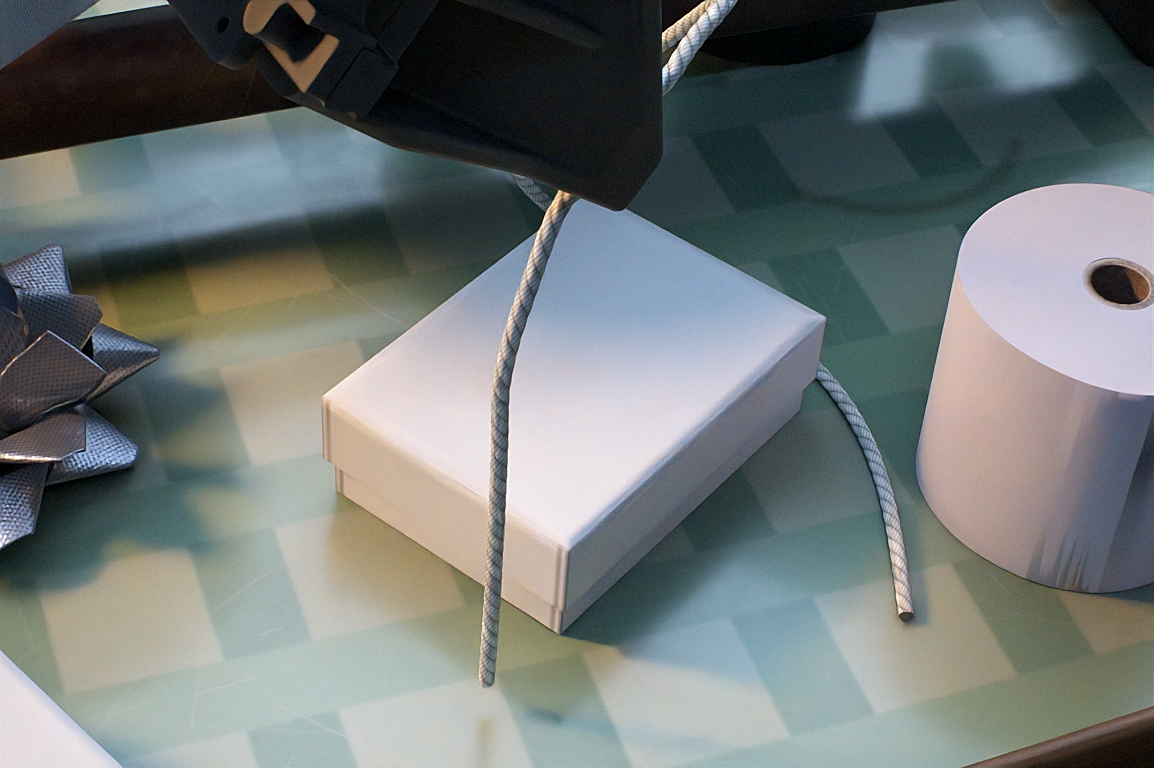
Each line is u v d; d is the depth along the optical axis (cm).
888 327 53.9
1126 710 45.9
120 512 48.4
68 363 47.9
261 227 55.3
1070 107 60.6
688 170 57.7
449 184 56.8
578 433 46.9
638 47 35.7
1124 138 59.8
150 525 48.2
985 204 57.4
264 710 44.9
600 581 47.0
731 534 48.9
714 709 45.5
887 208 57.1
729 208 56.7
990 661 46.7
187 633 46.1
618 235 51.5
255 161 57.1
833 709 45.6
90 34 52.2
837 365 52.9
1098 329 45.6
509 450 46.5
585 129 36.2
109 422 49.8
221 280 53.9
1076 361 44.9
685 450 46.9
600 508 45.4
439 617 46.8
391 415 47.0
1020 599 48.0
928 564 48.5
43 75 52.0
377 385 47.6
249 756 44.0
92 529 48.0
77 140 53.6
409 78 33.6
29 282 50.4
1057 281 46.6
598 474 46.1
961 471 48.1
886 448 51.0
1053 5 64.1
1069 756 42.6
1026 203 48.4
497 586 42.8
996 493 47.5
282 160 57.2
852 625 47.2
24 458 46.7
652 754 44.6
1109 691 46.3
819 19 58.8
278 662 45.7
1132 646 47.2
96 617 46.3
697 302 50.0
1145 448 45.3
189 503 48.7
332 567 47.6
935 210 57.1
